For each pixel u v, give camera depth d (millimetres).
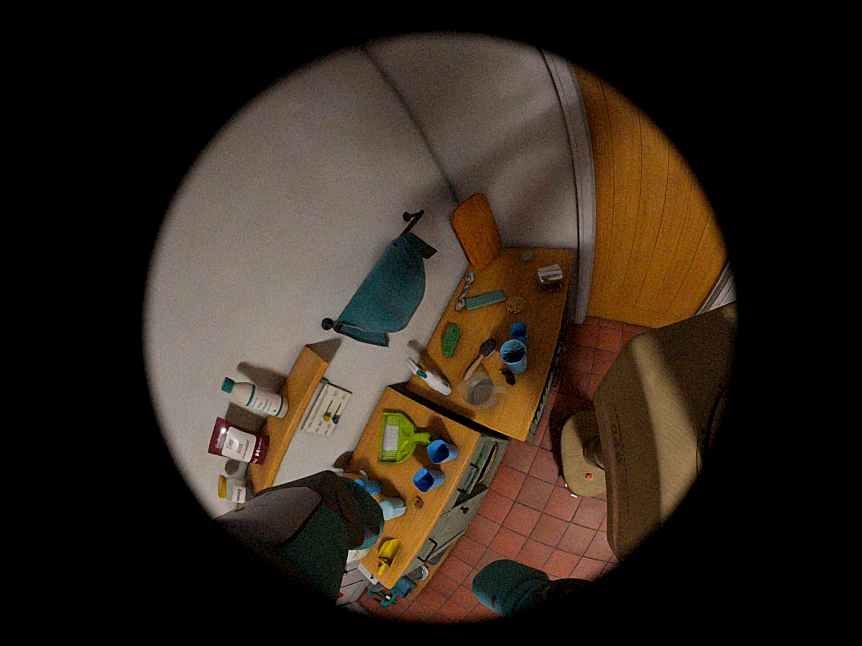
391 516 502
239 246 384
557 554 719
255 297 449
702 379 122
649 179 487
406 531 522
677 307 860
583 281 1107
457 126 675
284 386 530
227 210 329
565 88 348
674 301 849
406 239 709
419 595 801
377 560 477
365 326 663
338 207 586
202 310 332
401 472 656
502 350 746
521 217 980
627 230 751
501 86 449
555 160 636
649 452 140
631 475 176
